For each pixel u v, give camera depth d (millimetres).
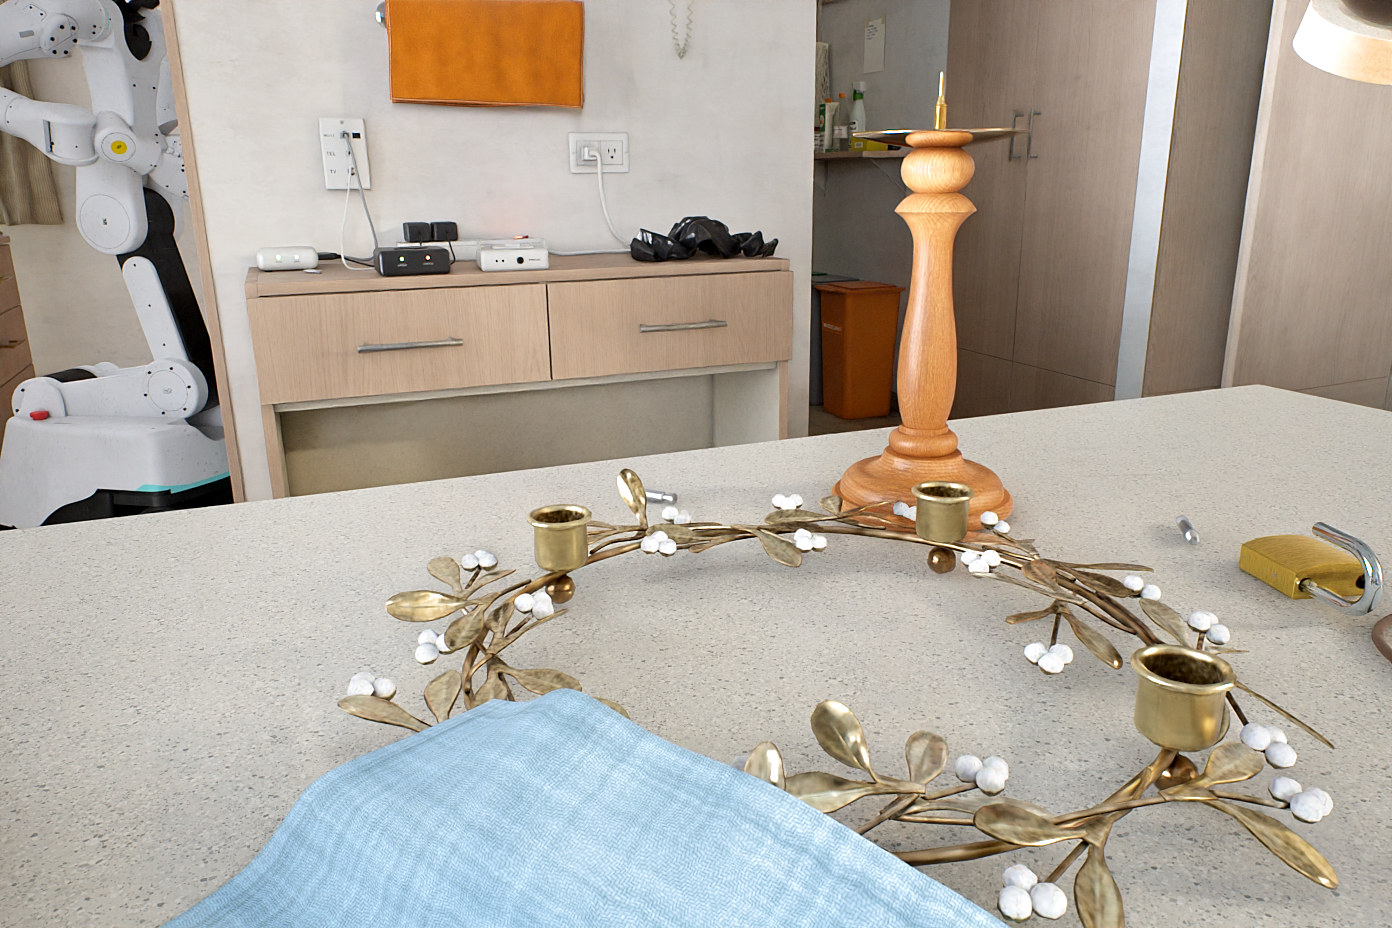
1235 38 2718
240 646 431
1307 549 478
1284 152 2683
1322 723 361
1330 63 475
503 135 1899
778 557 471
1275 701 376
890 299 3935
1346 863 289
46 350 4582
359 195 1833
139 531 574
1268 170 2673
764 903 242
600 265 1743
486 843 253
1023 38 3232
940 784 328
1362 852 294
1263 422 783
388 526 576
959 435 757
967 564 442
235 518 593
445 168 1876
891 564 511
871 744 351
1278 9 2568
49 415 2563
